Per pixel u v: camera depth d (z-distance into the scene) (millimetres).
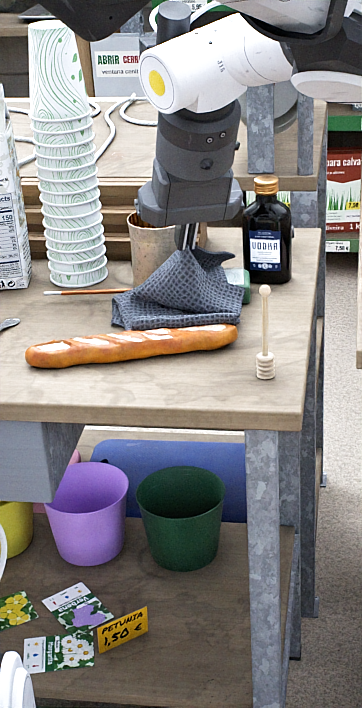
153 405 1138
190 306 1279
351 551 2146
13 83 3575
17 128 1882
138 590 1626
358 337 1146
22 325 1324
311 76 826
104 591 1628
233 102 1121
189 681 1458
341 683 1839
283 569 1652
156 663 1490
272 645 1312
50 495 1226
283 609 1573
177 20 1071
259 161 1595
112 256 1489
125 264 1477
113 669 1485
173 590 1622
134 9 656
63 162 1335
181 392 1159
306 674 1861
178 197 1184
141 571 1664
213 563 1673
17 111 1971
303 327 1281
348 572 2090
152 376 1194
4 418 1170
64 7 642
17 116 1951
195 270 1270
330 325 3028
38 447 1195
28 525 1712
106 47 2906
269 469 1187
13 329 1316
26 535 1715
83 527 1631
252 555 1249
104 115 1929
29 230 1522
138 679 1466
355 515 2249
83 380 1194
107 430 2407
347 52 779
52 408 1154
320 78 822
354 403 2647
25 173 1660
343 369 2800
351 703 1799
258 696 1357
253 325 1293
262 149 1586
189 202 1194
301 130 1555
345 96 860
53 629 1561
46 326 1319
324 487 2342
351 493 2318
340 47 775
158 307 1316
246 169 1625
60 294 1369
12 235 1380
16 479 1222
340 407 2633
